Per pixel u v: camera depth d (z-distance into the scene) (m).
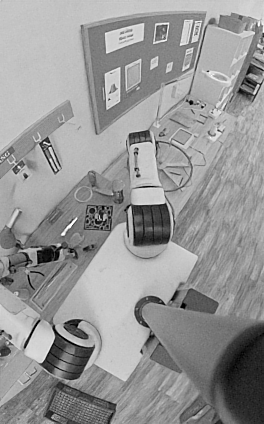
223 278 1.792
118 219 1.042
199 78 1.633
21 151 0.638
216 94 1.669
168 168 1.326
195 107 1.716
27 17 0.322
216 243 1.952
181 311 0.177
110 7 0.493
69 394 1.160
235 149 2.577
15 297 0.354
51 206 1.050
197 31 1.086
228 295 1.716
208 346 0.075
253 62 2.592
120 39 0.653
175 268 0.521
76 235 0.950
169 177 1.270
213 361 0.063
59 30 0.436
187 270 0.519
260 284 1.756
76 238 0.955
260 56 2.942
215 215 2.094
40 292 0.847
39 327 0.306
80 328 0.393
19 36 0.353
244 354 0.054
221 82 0.870
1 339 0.745
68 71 0.598
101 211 1.034
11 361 0.786
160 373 1.396
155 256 0.534
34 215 0.953
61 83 0.613
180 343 0.109
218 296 1.714
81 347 0.307
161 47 0.919
